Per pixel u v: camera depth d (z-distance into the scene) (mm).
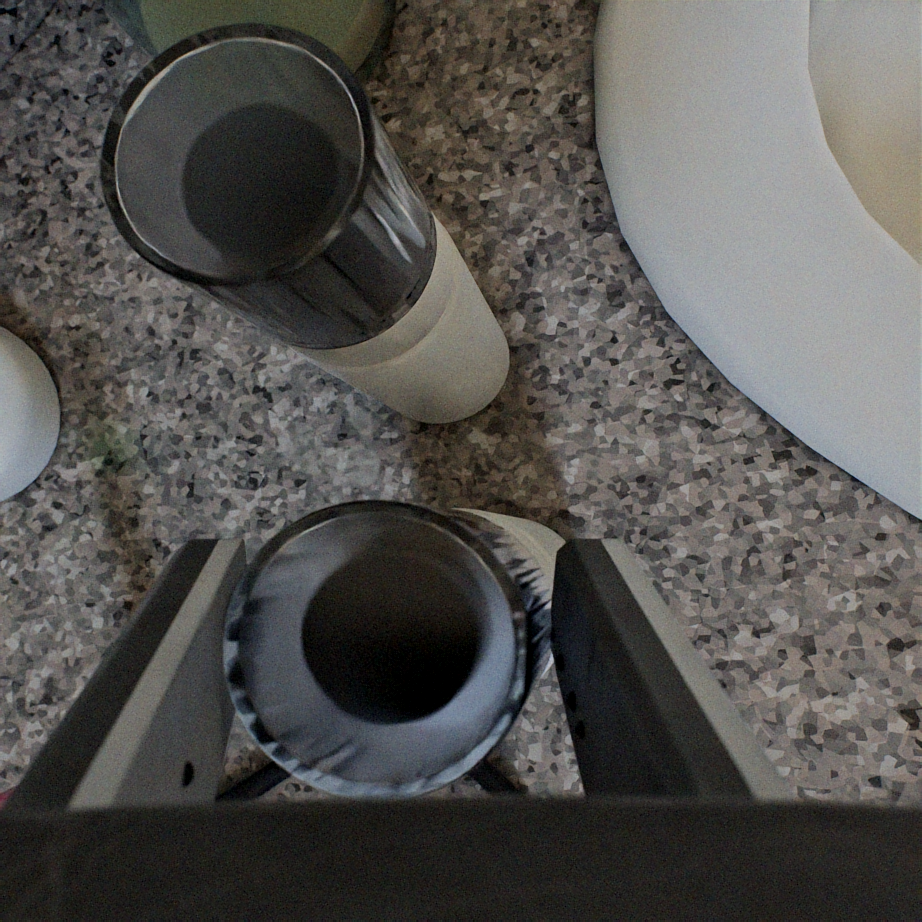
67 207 267
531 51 238
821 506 209
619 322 224
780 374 204
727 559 212
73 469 257
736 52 215
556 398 226
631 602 97
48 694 250
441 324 156
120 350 258
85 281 263
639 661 85
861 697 203
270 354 246
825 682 205
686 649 87
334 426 239
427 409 206
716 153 213
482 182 238
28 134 273
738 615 210
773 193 209
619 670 85
